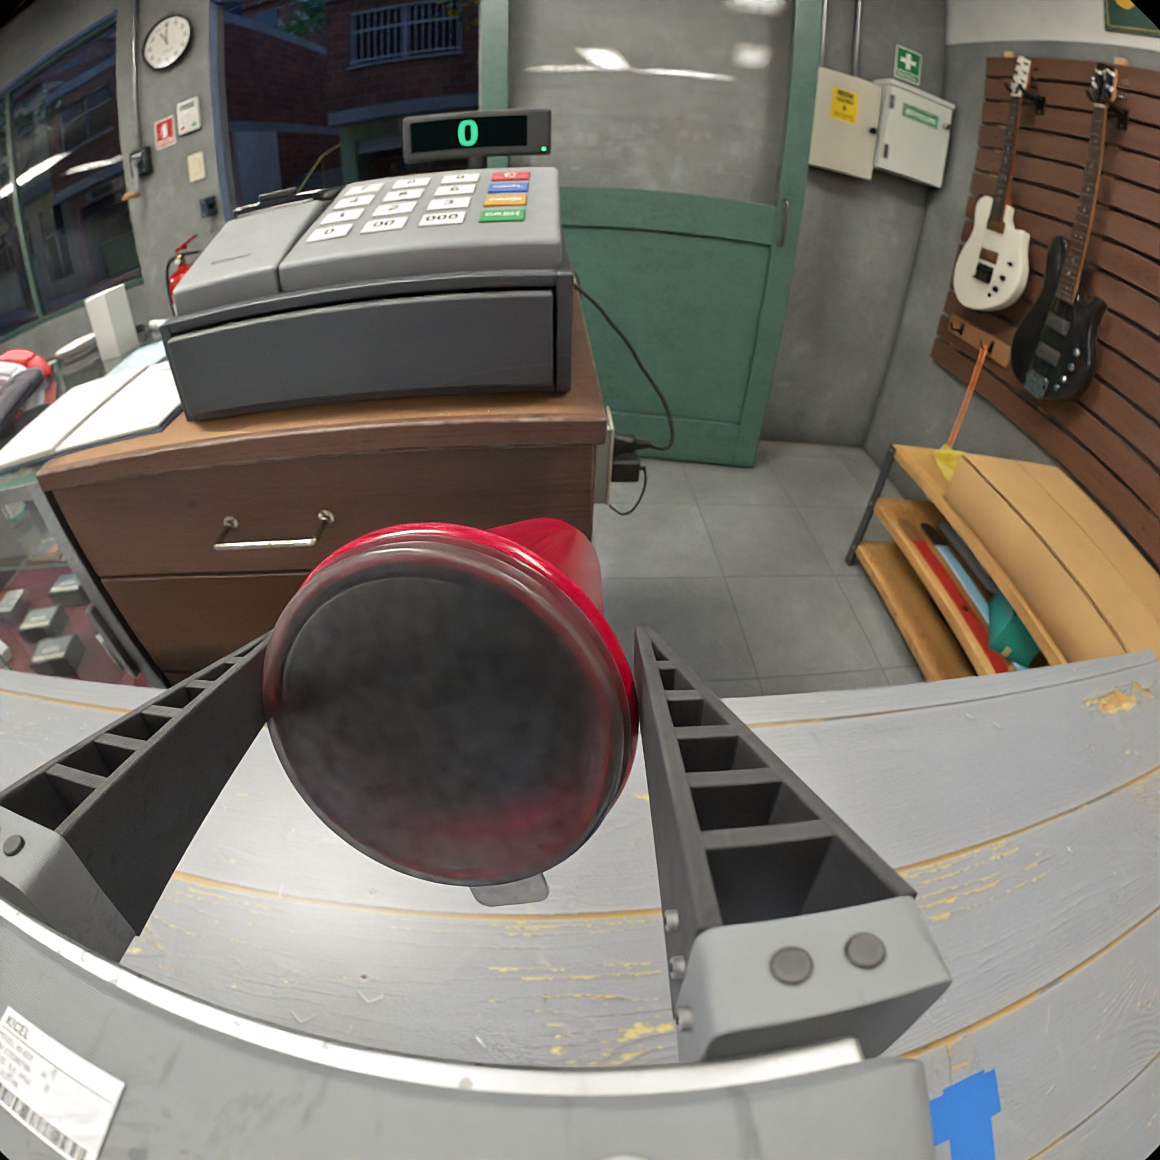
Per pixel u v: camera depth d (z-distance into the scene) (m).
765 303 1.687
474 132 0.433
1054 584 0.854
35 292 1.479
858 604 1.598
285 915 0.285
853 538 1.852
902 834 0.335
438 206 0.356
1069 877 0.281
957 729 0.400
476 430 0.368
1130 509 0.912
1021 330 1.127
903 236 1.671
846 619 1.549
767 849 0.059
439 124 0.423
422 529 0.103
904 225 1.637
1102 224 0.764
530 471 0.401
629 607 1.569
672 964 0.053
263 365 0.340
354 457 0.381
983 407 1.519
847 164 1.417
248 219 0.358
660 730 0.084
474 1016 0.252
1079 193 0.798
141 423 0.374
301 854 0.319
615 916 0.304
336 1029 0.235
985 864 0.306
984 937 0.264
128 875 0.061
